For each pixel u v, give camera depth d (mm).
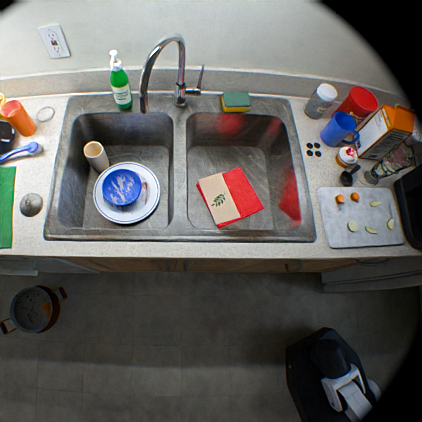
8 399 1342
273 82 790
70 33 640
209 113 824
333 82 760
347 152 730
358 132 768
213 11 583
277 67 750
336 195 725
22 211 717
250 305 1513
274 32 629
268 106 832
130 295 1533
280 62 730
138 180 893
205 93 849
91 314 1501
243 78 783
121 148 991
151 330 1474
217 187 932
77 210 858
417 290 1514
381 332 1444
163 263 1057
